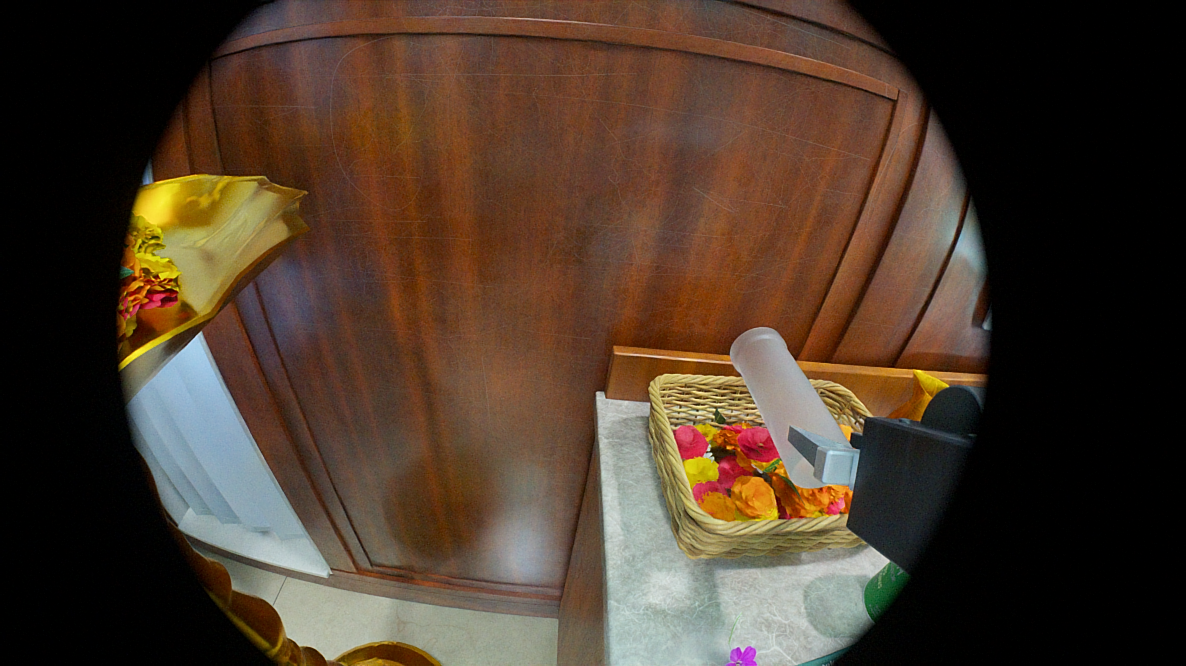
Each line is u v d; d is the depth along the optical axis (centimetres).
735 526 28.2
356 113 38.1
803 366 48.1
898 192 39.1
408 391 58.9
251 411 62.7
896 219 40.1
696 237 43.8
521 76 36.0
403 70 35.9
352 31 33.4
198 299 19.5
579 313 50.0
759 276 45.9
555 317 50.5
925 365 51.8
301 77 36.1
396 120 38.5
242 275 14.0
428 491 72.9
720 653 26.8
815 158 38.2
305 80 36.3
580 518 68.1
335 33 33.4
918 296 45.8
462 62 35.4
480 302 49.8
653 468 42.7
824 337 50.1
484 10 32.9
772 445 32.9
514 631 98.4
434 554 87.1
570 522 76.1
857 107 34.9
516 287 48.4
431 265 47.3
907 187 38.2
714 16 32.1
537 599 94.9
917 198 38.2
